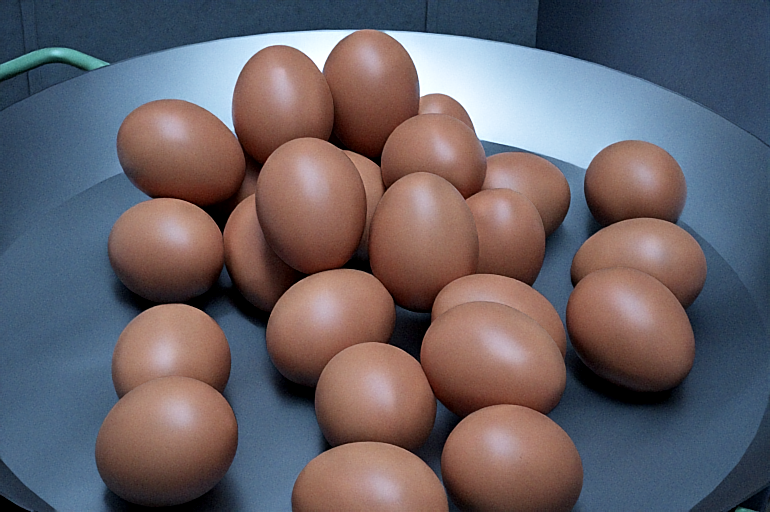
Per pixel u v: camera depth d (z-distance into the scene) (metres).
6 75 0.788
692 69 1.090
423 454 0.608
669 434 0.622
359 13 1.083
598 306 0.627
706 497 0.590
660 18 1.113
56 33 0.998
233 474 0.596
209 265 0.666
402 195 0.633
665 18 1.107
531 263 0.664
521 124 0.812
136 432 0.550
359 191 0.641
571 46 1.233
